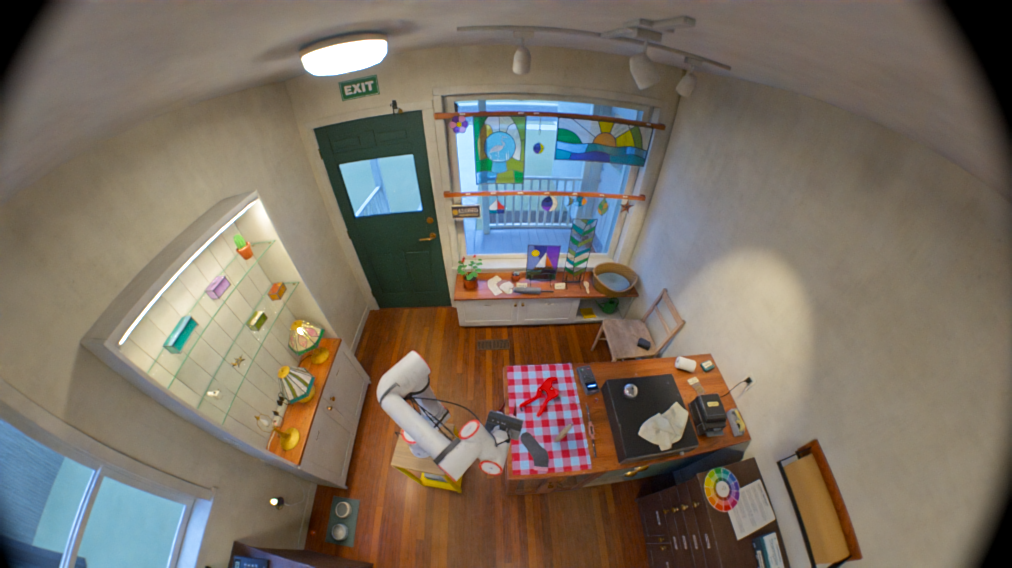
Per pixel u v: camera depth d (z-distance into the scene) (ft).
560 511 5.698
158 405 2.371
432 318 9.987
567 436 4.148
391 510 5.692
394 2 1.275
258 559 2.859
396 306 10.282
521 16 1.967
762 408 3.620
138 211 2.059
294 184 5.609
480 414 7.503
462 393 7.954
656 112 5.473
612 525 5.364
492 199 7.015
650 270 7.625
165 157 2.309
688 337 5.928
